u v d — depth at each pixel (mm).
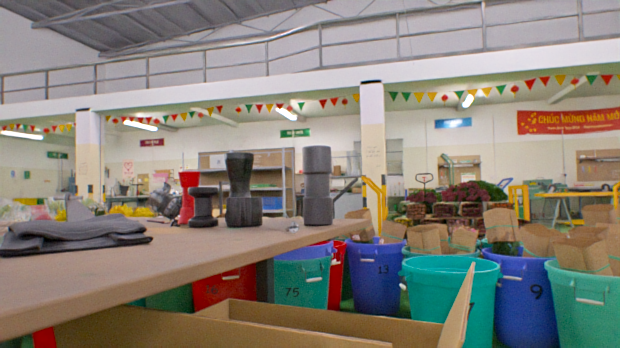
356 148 14065
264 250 580
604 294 1457
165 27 15217
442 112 9616
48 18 13567
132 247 598
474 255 2074
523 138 9128
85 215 951
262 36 15150
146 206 11754
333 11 14437
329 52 14431
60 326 634
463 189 3408
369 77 6657
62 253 549
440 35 13421
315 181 915
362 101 6676
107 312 576
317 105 9054
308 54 14641
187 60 15987
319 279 2000
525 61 6034
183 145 11484
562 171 8898
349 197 7400
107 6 13154
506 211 2208
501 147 9246
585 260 1517
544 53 5968
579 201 8158
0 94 9478
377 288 2548
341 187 10219
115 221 702
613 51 5731
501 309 2024
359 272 2597
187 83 15955
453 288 1617
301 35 14735
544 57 5966
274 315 1021
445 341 563
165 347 534
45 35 14222
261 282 1070
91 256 514
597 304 1470
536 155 9047
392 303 2576
